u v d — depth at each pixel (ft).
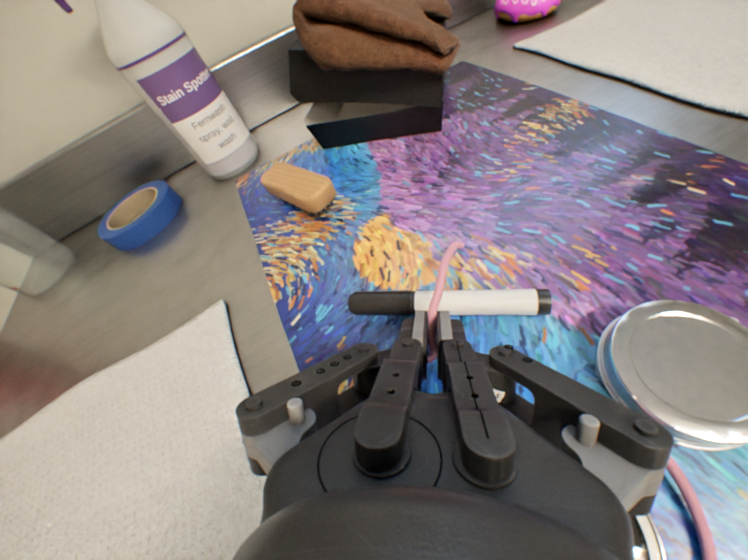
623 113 0.900
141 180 1.476
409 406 0.278
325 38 0.789
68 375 0.900
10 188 1.241
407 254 0.803
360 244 0.870
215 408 0.682
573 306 0.608
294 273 0.877
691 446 0.412
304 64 0.944
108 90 1.246
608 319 0.577
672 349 0.450
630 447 0.233
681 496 0.411
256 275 0.920
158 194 1.261
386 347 0.673
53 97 1.176
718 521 0.386
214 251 1.049
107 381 0.819
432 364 0.624
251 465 0.305
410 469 0.225
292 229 0.993
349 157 1.148
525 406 0.365
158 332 0.898
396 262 0.797
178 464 0.632
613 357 0.467
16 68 1.074
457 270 0.736
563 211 0.750
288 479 0.221
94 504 0.628
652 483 0.230
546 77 1.124
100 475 0.662
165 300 0.973
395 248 0.827
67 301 1.140
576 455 0.251
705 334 0.448
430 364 0.625
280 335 0.770
